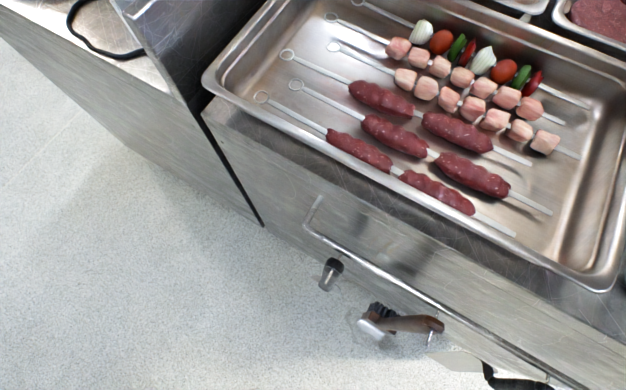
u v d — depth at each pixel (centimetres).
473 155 44.5
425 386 112.2
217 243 130.0
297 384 112.1
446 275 49.2
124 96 62.1
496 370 55.5
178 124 58.3
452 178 42.4
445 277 50.3
